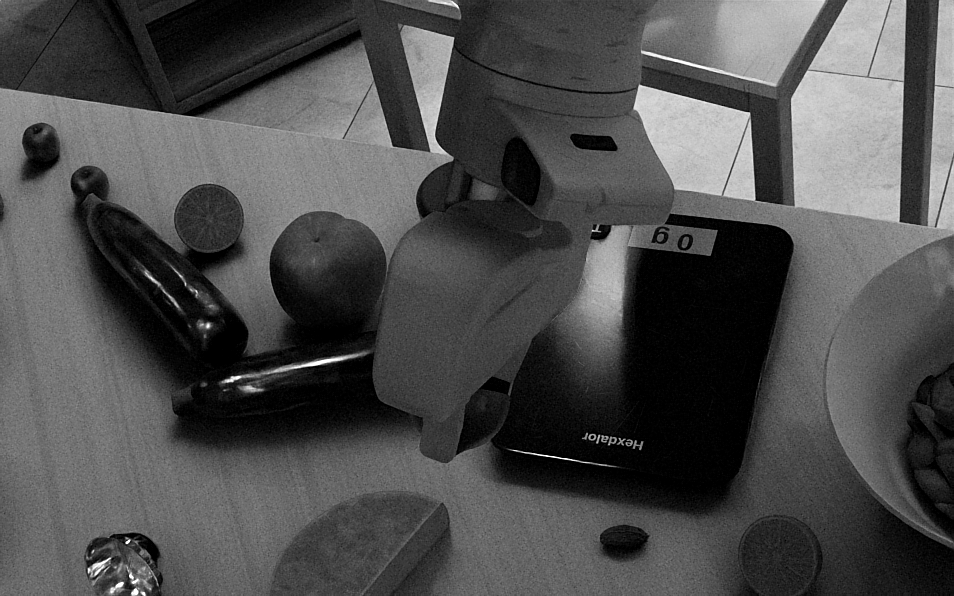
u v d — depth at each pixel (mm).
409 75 1571
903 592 1071
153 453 1233
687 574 1104
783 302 1226
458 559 1138
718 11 1378
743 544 1083
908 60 1722
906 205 1879
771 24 1359
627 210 764
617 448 1150
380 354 780
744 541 1083
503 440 1169
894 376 1122
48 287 1351
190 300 1255
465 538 1147
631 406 1169
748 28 1360
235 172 1396
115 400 1269
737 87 1340
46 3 3066
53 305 1338
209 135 1428
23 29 3032
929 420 1089
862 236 1251
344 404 1233
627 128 797
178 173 1406
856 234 1253
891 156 2525
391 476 1188
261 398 1213
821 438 1150
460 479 1177
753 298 1209
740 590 1090
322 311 1231
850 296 1219
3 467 1247
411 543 1122
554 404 1181
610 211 760
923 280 1122
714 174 2559
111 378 1283
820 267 1240
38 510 1218
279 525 1177
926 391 1116
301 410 1236
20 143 1460
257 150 1408
